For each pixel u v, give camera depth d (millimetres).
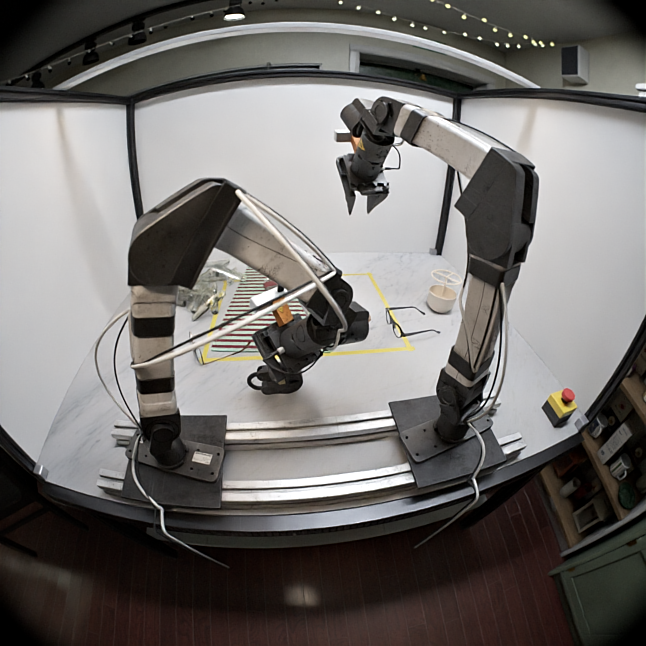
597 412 480
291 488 432
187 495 387
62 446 436
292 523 410
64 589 491
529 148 641
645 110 192
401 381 685
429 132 322
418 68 1456
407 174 1132
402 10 963
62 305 579
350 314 435
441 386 454
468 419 440
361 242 1304
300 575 894
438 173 1137
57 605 405
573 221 553
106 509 359
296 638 633
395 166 1106
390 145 420
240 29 376
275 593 812
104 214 773
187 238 252
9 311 356
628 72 392
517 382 672
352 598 805
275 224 1199
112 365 676
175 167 969
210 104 841
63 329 582
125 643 412
